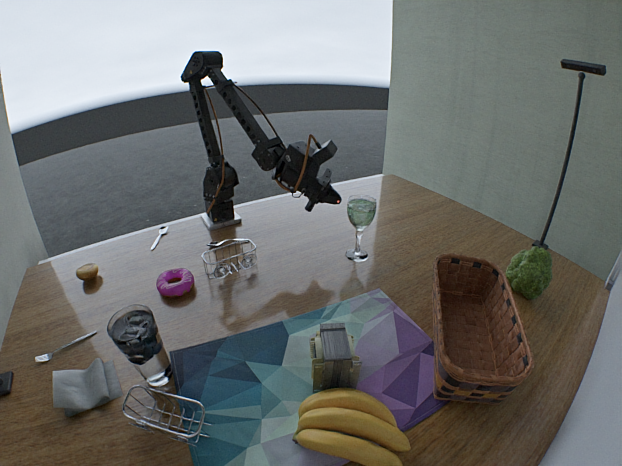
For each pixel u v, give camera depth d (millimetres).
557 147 1088
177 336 602
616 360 293
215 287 753
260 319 660
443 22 1390
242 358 560
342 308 689
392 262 855
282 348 586
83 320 611
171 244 933
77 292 700
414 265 841
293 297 726
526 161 1272
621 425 162
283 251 904
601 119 834
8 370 431
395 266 838
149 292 723
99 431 380
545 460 300
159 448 379
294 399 484
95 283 741
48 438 336
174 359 545
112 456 346
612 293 623
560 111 1011
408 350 575
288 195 1285
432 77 1632
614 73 700
